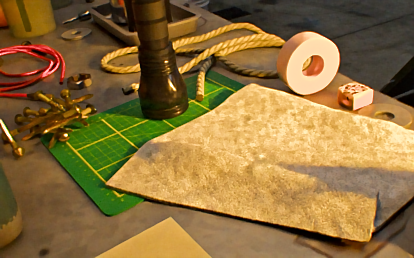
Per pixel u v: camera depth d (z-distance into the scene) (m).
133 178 0.416
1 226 0.351
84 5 0.983
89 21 0.877
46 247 0.360
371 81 2.503
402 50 2.819
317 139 0.446
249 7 3.895
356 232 0.326
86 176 0.433
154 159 0.428
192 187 0.397
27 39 0.818
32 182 0.437
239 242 0.344
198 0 3.065
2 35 0.854
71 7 0.979
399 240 0.331
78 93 0.601
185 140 0.463
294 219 0.348
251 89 0.524
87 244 0.358
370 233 0.323
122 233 0.365
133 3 0.462
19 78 0.665
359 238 0.323
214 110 0.510
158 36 0.475
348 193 0.345
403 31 3.086
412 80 2.168
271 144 0.446
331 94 0.531
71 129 0.473
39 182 0.436
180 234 0.357
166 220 0.372
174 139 0.467
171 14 0.831
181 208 0.384
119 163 0.446
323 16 3.510
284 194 0.364
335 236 0.331
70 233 0.371
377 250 0.323
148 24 0.467
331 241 0.335
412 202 0.363
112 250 0.349
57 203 0.406
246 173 0.388
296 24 3.413
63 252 0.353
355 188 0.349
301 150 0.433
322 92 0.537
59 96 0.598
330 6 3.705
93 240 0.361
